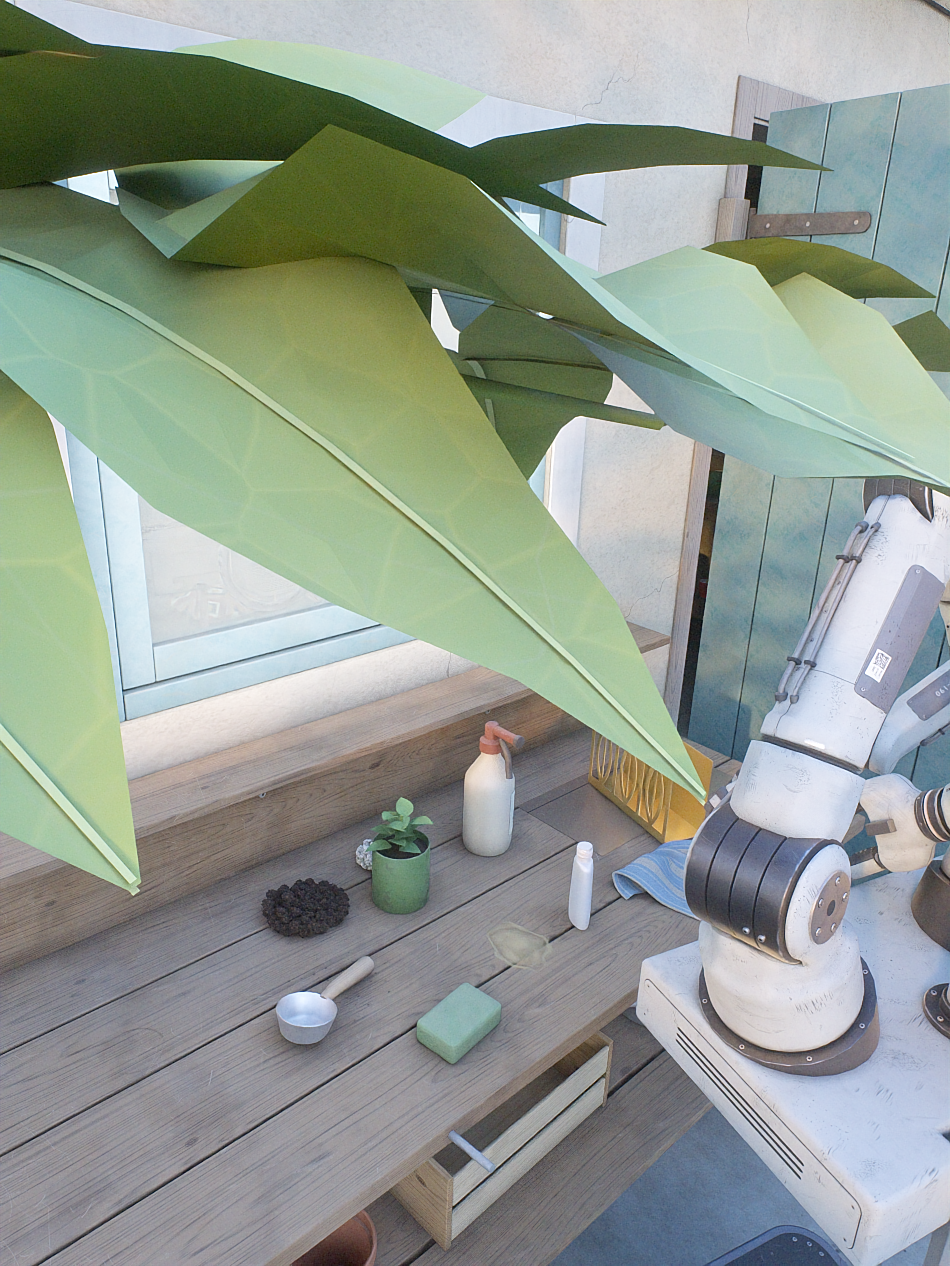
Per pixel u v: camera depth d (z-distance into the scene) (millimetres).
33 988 1235
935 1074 859
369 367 78
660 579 2139
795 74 1943
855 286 127
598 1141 1596
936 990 955
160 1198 962
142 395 63
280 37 1187
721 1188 1871
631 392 1873
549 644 67
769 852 793
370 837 1601
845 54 2045
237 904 1417
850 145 1698
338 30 1237
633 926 1404
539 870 1530
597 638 69
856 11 2028
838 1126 801
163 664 1349
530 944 1356
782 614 2006
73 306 67
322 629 1531
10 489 59
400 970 1294
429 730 1546
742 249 115
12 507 58
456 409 79
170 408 64
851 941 848
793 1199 1855
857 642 822
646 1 1599
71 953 1301
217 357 75
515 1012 1228
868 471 97
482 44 1397
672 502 2083
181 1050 1146
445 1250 1402
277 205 71
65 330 64
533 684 62
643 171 1714
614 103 1616
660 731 67
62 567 58
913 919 1075
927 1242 1781
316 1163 1007
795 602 1971
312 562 61
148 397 63
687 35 1691
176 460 62
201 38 1116
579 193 1611
